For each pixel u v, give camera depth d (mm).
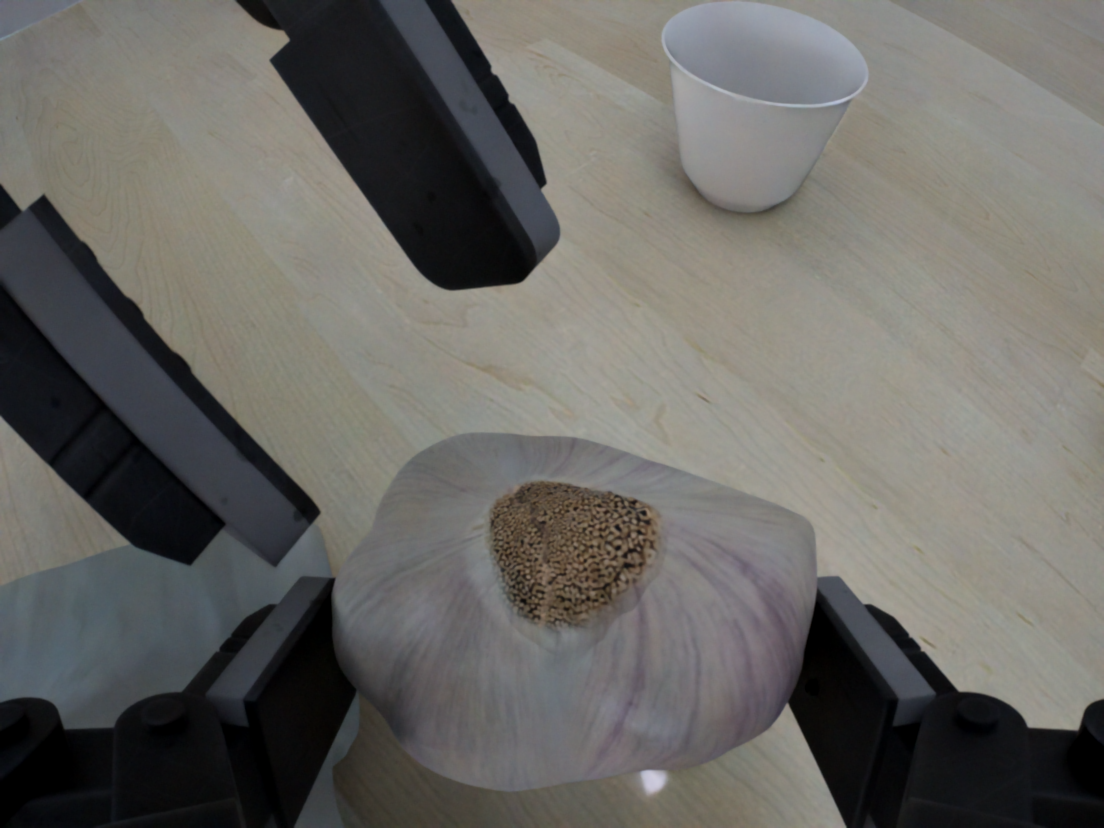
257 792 69
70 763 58
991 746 56
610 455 104
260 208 252
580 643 82
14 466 192
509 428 198
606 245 236
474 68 73
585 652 82
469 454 103
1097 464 186
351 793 144
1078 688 149
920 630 162
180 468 50
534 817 142
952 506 181
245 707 69
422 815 142
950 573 170
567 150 265
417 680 81
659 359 210
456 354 212
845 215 245
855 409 199
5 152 295
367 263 234
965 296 224
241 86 305
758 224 242
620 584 81
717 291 224
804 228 241
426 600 85
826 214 245
